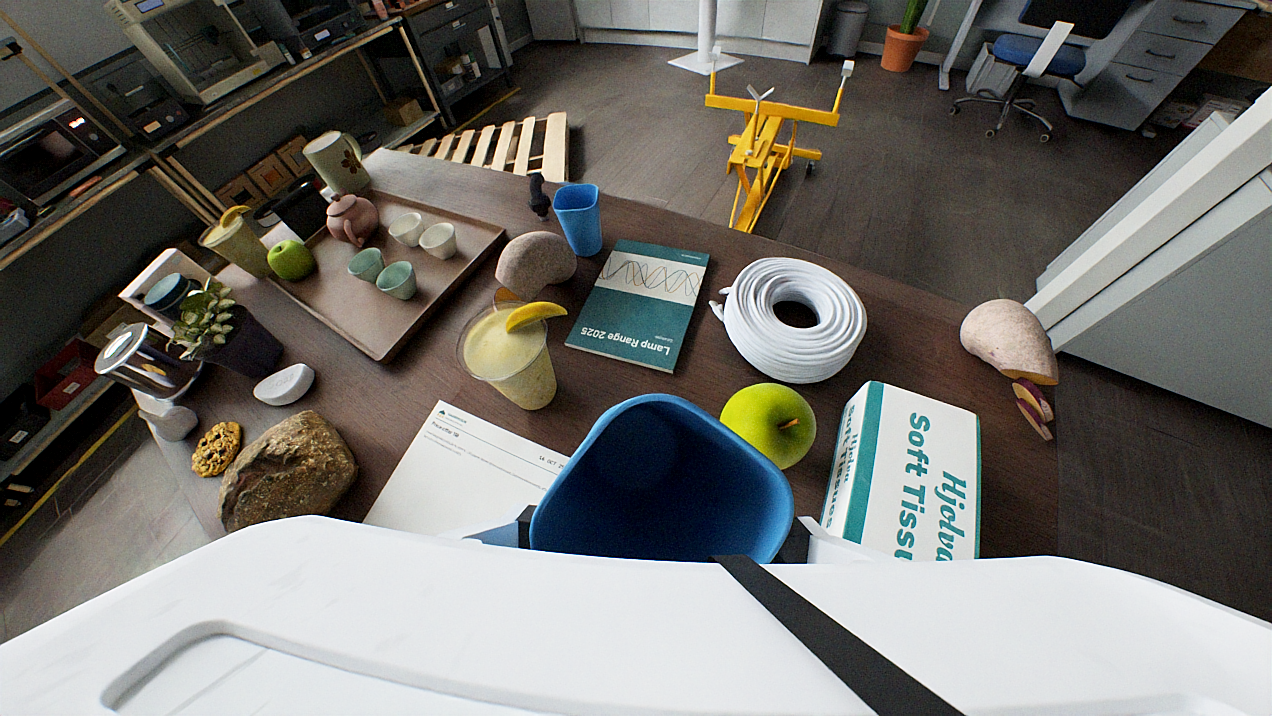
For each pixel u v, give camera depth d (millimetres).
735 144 1896
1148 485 880
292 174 2234
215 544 63
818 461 386
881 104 2216
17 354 1466
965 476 292
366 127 2536
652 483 194
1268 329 707
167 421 461
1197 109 1784
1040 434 356
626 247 584
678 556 133
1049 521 316
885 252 1495
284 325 600
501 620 54
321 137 769
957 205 1618
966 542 265
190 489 442
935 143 1922
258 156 2161
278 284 659
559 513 121
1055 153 1795
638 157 2064
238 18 1755
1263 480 821
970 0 2155
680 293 522
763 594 56
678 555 133
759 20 2561
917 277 1406
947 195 1663
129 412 1493
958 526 273
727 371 458
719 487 143
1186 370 893
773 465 99
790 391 340
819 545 99
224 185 1912
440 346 530
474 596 59
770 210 1705
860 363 442
